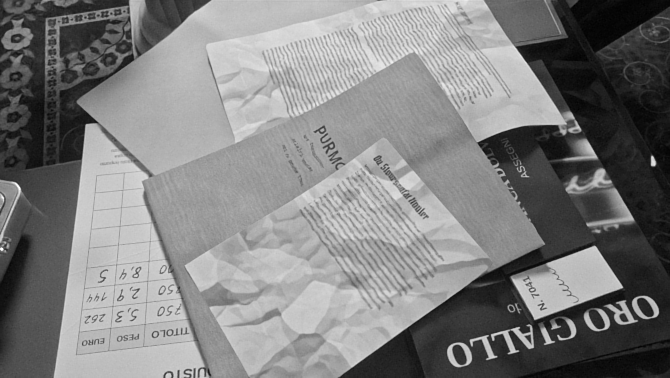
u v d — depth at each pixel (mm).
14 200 536
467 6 654
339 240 526
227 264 521
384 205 534
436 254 510
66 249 564
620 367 1205
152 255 538
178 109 606
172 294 519
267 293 508
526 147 547
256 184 557
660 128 1468
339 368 478
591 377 1198
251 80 613
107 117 607
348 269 513
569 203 525
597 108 1381
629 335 480
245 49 631
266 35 642
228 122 596
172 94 614
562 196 528
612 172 1416
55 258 561
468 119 547
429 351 480
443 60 586
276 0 673
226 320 498
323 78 607
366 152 554
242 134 589
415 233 519
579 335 482
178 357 493
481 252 500
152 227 551
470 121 546
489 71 575
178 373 486
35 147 1519
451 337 484
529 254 507
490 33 627
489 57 593
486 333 485
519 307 494
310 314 498
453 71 574
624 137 1460
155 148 587
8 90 1610
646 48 1587
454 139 541
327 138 570
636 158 1431
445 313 494
